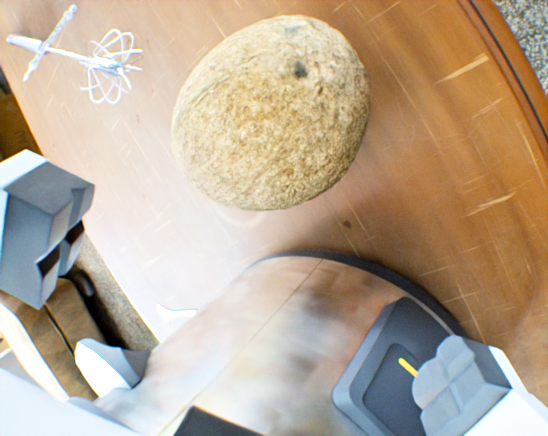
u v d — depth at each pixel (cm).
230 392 18.0
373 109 23.7
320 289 24.6
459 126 21.2
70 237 6.1
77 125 42.1
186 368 20.0
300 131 16.8
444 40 19.3
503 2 43.8
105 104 37.5
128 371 20.1
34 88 45.0
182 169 22.2
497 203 21.8
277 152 17.3
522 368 25.2
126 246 47.2
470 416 6.6
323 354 20.2
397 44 20.9
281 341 20.9
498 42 18.1
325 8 22.1
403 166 24.3
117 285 143.7
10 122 108.7
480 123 20.4
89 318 149.9
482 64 18.8
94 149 42.1
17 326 127.6
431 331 22.1
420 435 17.5
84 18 33.8
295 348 20.5
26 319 127.0
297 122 16.5
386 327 21.0
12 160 5.2
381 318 22.2
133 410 17.6
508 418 6.2
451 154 22.2
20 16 40.3
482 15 17.9
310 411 17.4
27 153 5.7
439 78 20.6
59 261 5.7
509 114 19.2
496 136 20.2
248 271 30.4
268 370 19.2
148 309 51.7
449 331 24.2
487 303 24.9
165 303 48.1
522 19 44.0
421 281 27.2
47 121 46.1
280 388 18.3
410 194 24.9
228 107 16.7
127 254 48.0
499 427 6.3
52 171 5.6
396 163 24.5
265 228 33.1
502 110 19.3
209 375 19.2
